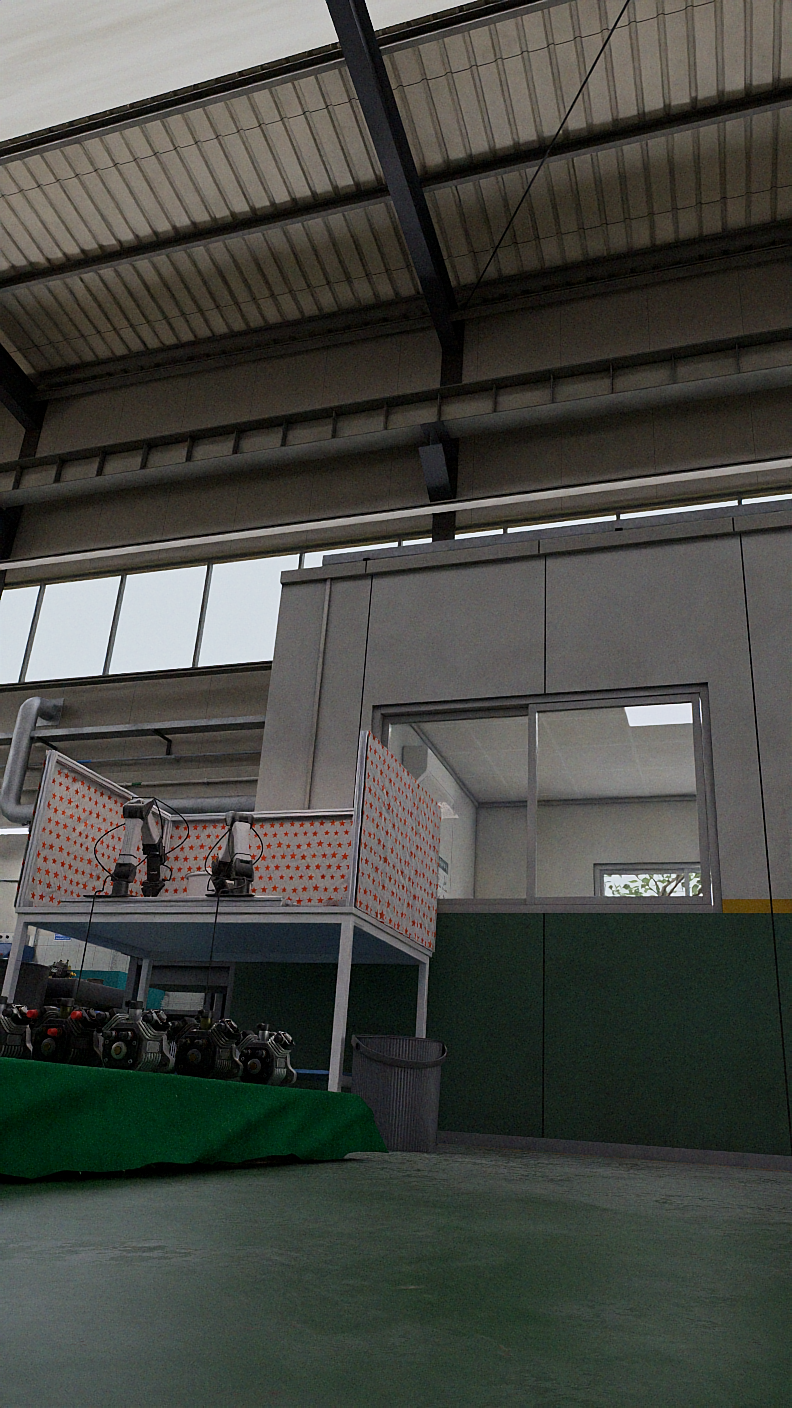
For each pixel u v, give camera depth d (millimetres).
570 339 11188
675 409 10387
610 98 9590
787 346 9684
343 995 3392
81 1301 578
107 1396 401
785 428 9891
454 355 11627
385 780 3888
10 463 12455
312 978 4711
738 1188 2264
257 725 10204
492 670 5040
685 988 4173
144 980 4721
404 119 9937
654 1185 2157
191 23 9351
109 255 11691
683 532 4966
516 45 9223
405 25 9172
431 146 10158
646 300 11060
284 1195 1333
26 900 3954
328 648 5410
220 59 9618
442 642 5197
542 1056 4249
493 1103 4238
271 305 12123
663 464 10176
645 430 10404
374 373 11936
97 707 11301
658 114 9657
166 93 9973
